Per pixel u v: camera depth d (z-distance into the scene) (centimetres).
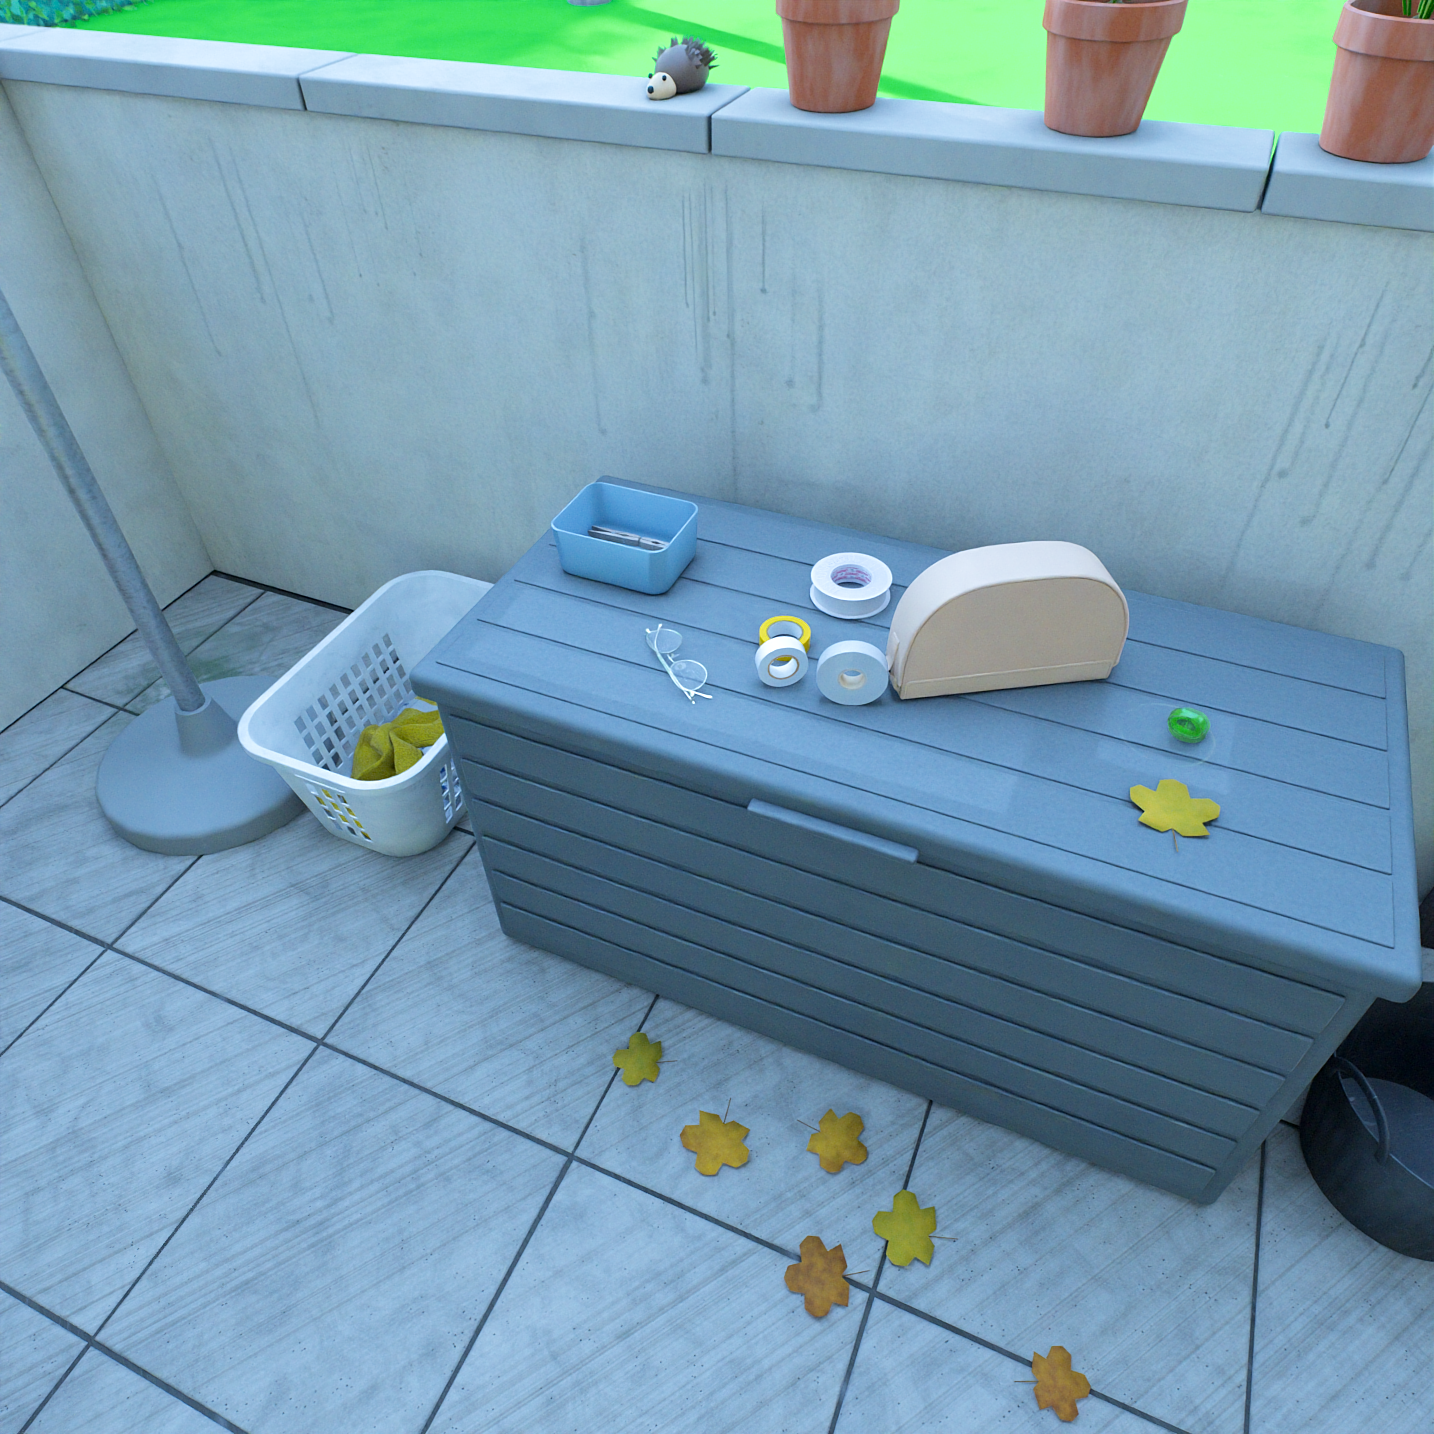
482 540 186.6
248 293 170.9
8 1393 115.1
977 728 109.7
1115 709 111.3
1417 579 123.6
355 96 137.4
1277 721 109.4
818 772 105.6
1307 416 116.9
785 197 124.9
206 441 200.5
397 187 146.1
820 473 148.2
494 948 156.0
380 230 152.0
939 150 112.8
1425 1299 118.7
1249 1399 112.3
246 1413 113.2
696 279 136.6
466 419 169.2
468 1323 119.2
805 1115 136.0
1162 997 102.7
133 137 159.6
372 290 159.9
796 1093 138.3
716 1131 134.5
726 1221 126.7
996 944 108.0
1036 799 102.3
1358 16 96.0
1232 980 97.0
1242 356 115.7
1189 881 94.7
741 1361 115.8
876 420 139.2
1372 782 102.9
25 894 165.2
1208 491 127.0
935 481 141.5
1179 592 137.4
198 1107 138.9
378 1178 131.4
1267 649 117.8
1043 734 108.8
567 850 131.1
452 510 184.7
